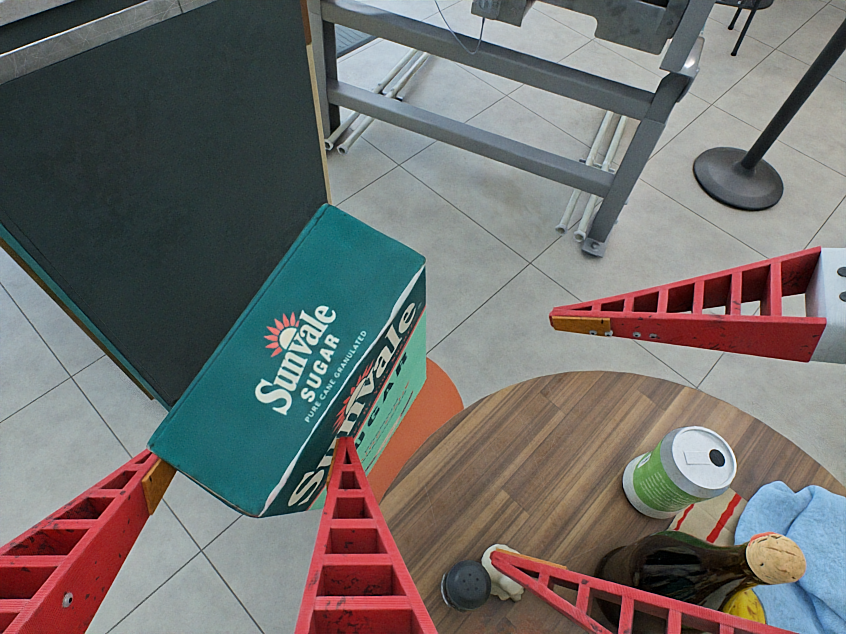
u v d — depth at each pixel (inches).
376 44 88.44
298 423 5.73
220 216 39.93
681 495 18.86
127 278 37.27
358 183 71.40
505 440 23.28
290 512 6.80
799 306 64.72
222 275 44.30
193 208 37.58
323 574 4.63
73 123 28.15
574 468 22.80
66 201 30.56
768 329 7.09
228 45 31.71
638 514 21.94
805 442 55.43
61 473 49.56
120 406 53.26
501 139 63.96
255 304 6.15
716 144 79.87
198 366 49.96
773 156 79.15
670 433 19.55
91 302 36.34
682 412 24.47
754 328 7.16
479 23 93.52
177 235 38.08
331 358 5.94
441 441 23.09
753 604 19.26
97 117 28.84
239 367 5.90
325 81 65.95
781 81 89.39
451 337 59.64
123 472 5.83
